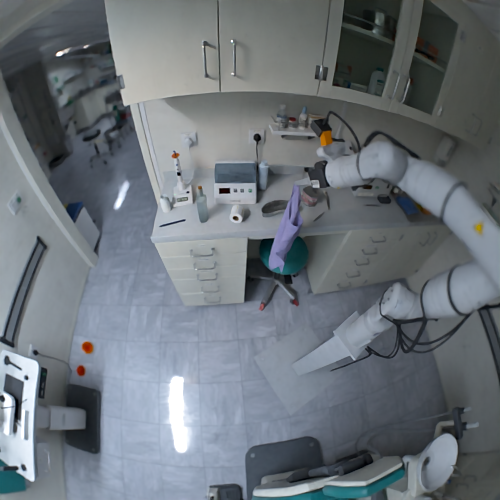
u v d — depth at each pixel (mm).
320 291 1579
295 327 1554
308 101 935
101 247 2018
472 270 206
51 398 943
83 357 1322
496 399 464
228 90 631
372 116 977
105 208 2393
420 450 768
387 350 1368
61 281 1398
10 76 1583
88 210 2384
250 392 1264
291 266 1305
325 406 1167
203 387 1282
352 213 1064
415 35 394
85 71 4007
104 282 1767
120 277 1807
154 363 1368
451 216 198
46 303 1176
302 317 1603
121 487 730
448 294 242
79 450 839
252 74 592
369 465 261
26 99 2280
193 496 770
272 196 1132
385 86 596
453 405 858
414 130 1013
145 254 1971
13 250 898
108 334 1472
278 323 1579
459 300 223
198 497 768
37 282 1110
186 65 547
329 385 1261
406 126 999
